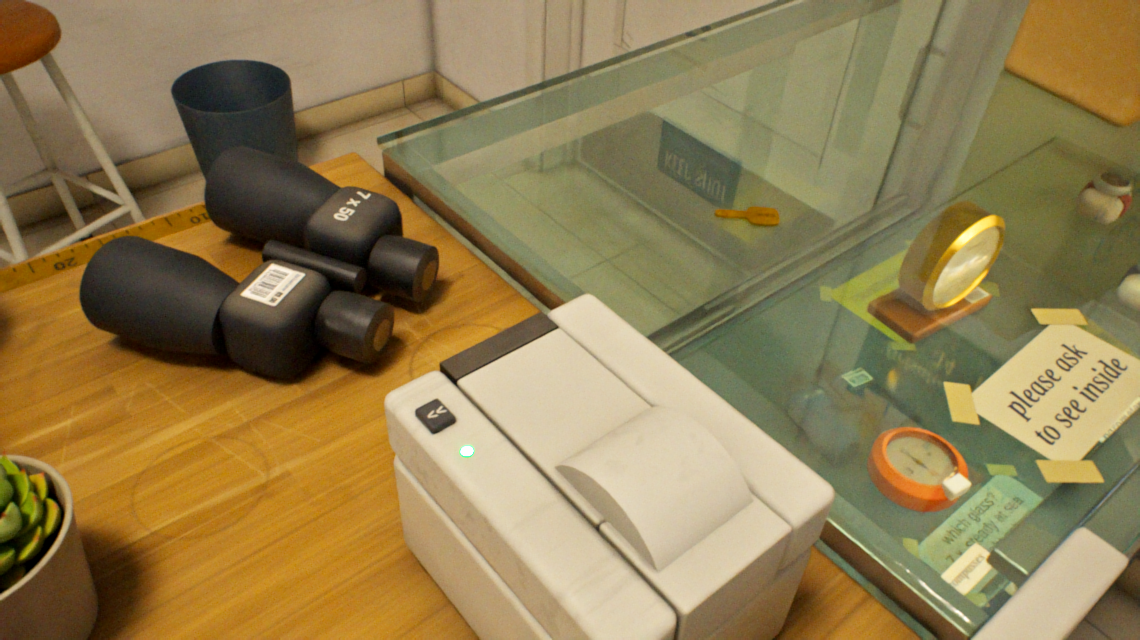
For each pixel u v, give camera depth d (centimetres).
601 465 36.4
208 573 47.9
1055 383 57.6
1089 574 32.8
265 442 54.6
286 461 53.6
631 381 42.5
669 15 201.5
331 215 62.1
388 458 54.1
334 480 52.7
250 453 53.9
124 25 208.9
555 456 38.7
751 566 35.8
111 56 210.8
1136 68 80.3
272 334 54.6
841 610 48.1
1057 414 55.6
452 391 41.3
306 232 62.1
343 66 251.4
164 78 221.4
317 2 236.2
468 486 37.5
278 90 225.3
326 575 48.1
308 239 62.2
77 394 56.7
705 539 36.0
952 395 56.3
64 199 201.7
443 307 64.6
